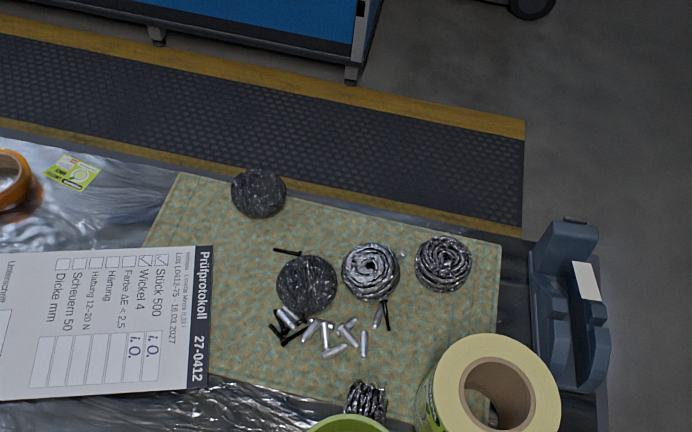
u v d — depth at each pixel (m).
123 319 0.786
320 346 0.790
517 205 2.052
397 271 0.804
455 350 0.685
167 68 2.301
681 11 2.816
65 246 0.850
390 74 2.393
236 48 2.407
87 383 0.734
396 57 2.456
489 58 2.501
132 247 0.858
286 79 2.320
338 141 2.154
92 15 2.452
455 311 0.836
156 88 2.234
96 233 0.866
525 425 0.648
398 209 2.000
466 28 2.606
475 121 2.272
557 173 2.159
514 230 1.989
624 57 2.580
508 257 0.901
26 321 0.777
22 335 0.765
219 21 2.199
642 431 1.636
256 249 0.868
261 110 2.213
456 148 2.182
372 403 0.676
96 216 0.883
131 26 2.432
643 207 2.099
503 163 2.159
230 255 0.858
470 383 0.751
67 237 0.858
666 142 2.298
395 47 2.492
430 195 2.046
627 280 1.917
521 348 0.695
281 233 0.887
